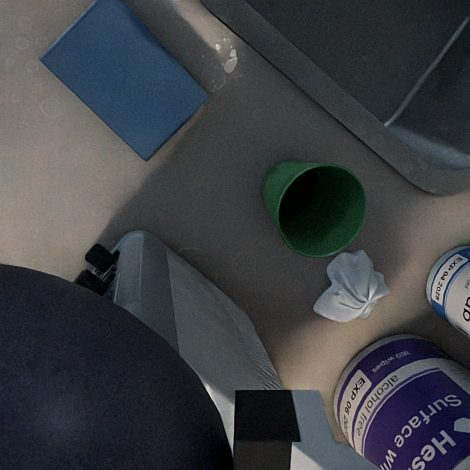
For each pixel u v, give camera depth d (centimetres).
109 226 39.7
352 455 7.5
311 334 47.5
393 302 48.8
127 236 38.8
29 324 8.4
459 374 43.7
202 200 41.0
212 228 41.9
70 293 9.4
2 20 33.8
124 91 35.3
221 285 43.7
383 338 49.8
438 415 39.5
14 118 35.7
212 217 41.6
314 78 39.9
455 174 45.7
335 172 38.2
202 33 37.2
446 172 45.4
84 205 38.8
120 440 7.7
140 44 34.7
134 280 29.0
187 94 36.3
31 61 34.9
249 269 43.9
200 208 41.1
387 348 47.8
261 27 37.7
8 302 8.6
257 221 42.7
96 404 7.8
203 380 22.5
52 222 38.5
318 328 47.5
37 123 36.2
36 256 39.0
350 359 49.6
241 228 42.6
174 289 31.2
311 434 8.0
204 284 38.8
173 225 41.0
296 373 48.4
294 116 40.8
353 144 42.8
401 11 55.0
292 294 45.7
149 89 35.6
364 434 44.3
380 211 45.4
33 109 35.9
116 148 38.1
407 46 56.4
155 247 37.1
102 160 38.1
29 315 8.5
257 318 45.6
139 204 39.8
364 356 48.5
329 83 40.3
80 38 33.6
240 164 40.9
